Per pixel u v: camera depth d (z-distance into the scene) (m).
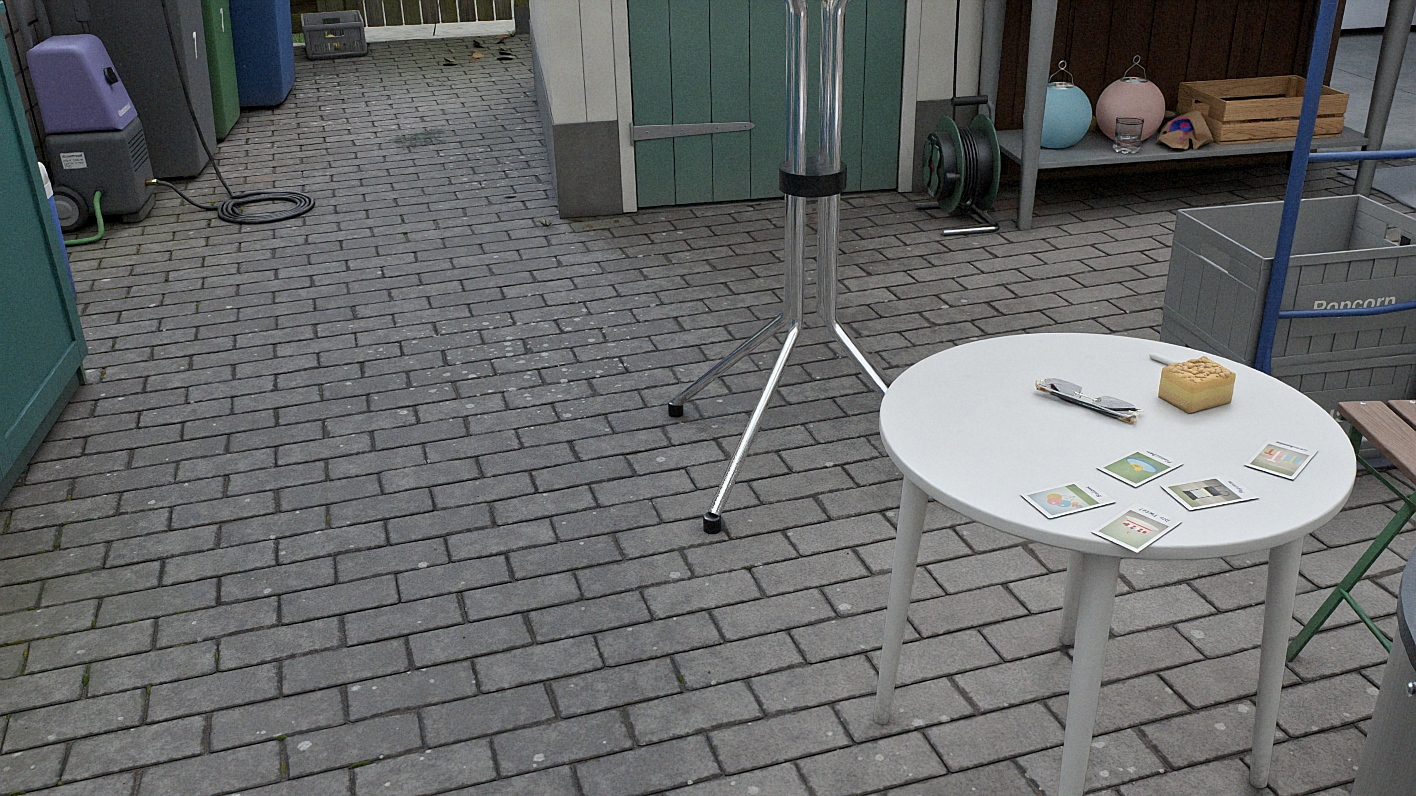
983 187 3.706
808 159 2.306
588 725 1.827
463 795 1.706
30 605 2.133
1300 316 2.241
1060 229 3.733
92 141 3.860
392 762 1.767
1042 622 2.019
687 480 2.455
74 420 2.757
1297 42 4.084
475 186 4.281
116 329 3.219
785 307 2.411
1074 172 4.184
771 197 4.071
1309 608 2.035
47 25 3.891
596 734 1.809
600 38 3.721
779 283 3.393
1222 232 2.512
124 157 3.901
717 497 2.280
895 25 3.849
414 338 3.119
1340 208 2.537
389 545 2.280
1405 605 0.703
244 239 3.837
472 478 2.486
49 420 2.719
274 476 2.511
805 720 1.824
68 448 2.641
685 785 1.717
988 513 1.347
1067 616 1.938
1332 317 2.290
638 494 2.412
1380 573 2.120
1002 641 1.977
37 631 2.066
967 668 1.921
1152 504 1.352
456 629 2.042
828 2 2.165
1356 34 6.233
